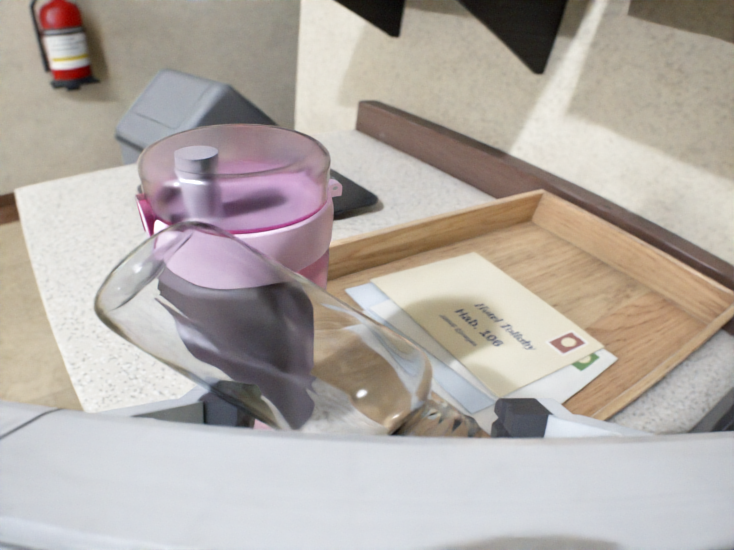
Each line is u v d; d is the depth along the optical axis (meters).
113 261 0.419
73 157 2.031
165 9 1.722
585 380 0.329
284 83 2.330
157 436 0.069
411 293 0.394
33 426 0.067
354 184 0.542
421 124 0.633
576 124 0.477
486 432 0.294
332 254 0.385
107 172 0.569
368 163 0.635
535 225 0.521
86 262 0.415
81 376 0.310
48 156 1.956
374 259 0.422
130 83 1.910
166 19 1.760
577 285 0.434
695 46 0.337
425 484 0.058
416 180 0.602
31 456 0.057
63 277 0.395
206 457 0.063
